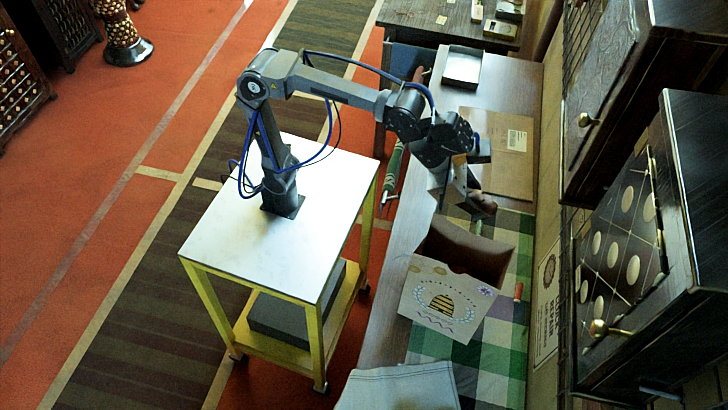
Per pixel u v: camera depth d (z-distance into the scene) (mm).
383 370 927
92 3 2437
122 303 1896
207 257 1129
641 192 412
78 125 2431
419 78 1537
